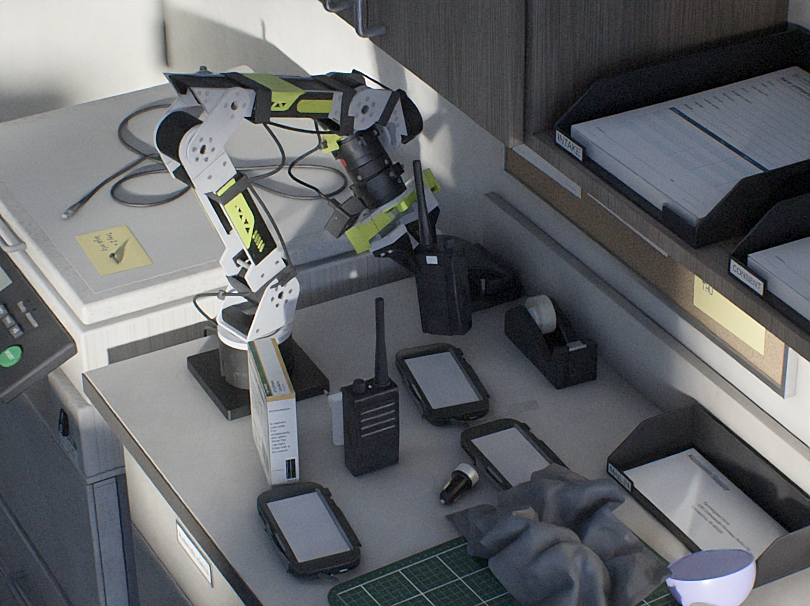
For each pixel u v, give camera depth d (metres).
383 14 2.378
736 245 1.937
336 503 2.578
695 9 2.220
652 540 2.507
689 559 2.409
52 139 3.278
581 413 2.732
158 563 2.883
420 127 2.787
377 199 2.753
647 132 2.138
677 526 2.522
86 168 3.195
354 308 2.957
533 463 2.613
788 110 2.176
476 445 2.647
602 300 2.796
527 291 2.978
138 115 3.343
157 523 2.837
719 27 2.247
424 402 2.723
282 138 3.268
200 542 2.557
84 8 3.959
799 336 1.858
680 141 2.121
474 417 2.710
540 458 2.622
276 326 2.746
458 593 2.426
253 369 2.602
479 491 2.595
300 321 2.931
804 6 2.256
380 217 2.744
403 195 2.756
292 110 2.620
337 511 2.532
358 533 2.528
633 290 2.759
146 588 2.969
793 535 2.419
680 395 2.682
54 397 3.022
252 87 2.576
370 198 2.757
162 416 2.741
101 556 3.062
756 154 2.095
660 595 2.417
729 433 2.585
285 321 2.753
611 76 2.166
